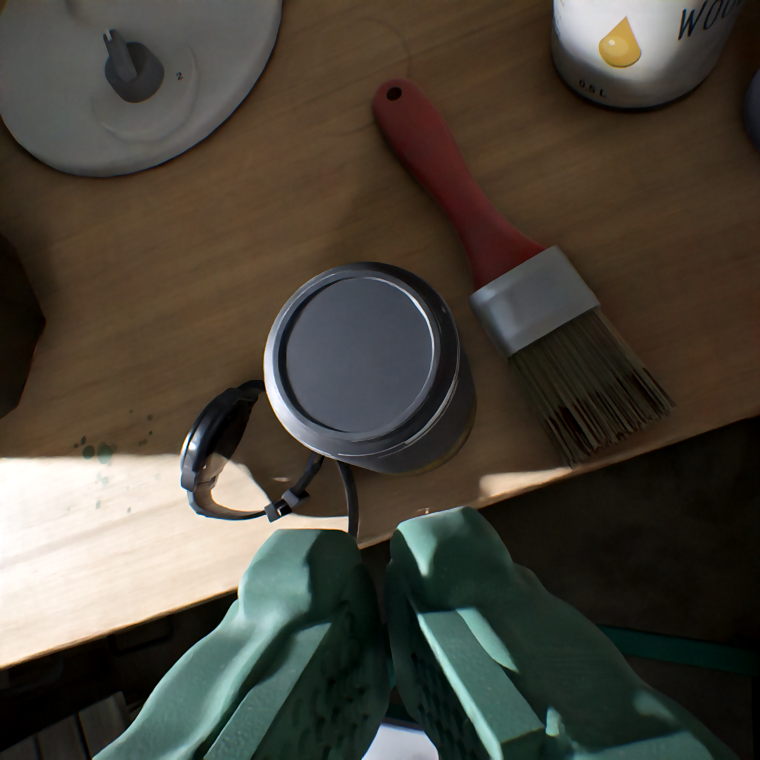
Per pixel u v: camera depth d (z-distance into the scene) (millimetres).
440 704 73
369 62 354
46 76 373
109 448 337
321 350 213
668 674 1010
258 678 71
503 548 83
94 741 743
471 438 294
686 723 58
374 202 334
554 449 284
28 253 381
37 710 1245
